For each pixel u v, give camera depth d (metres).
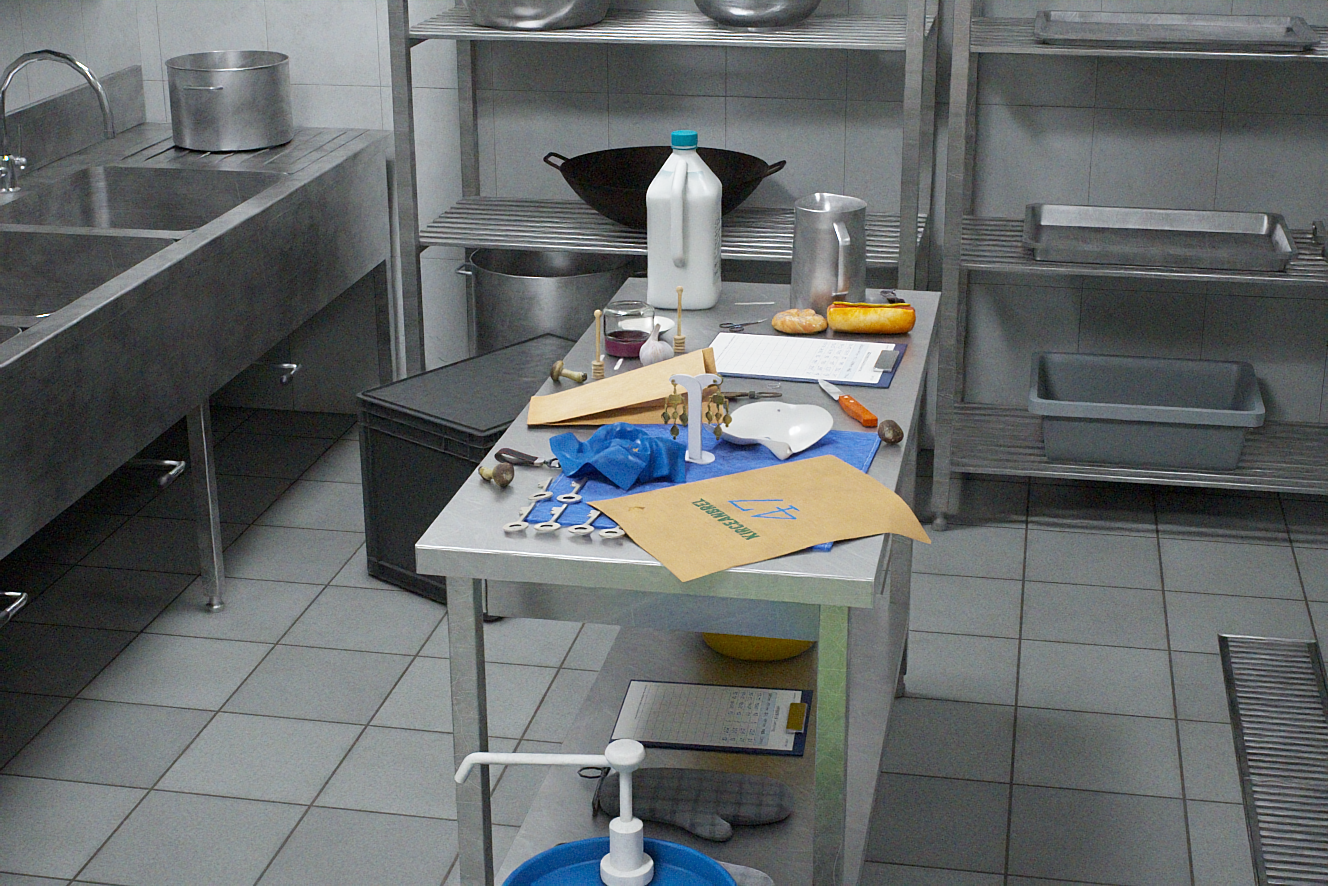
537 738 3.667
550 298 4.657
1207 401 4.797
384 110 5.085
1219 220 4.663
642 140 4.981
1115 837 3.329
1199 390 4.796
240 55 4.987
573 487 2.661
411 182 4.550
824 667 2.459
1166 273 4.327
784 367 3.149
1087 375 4.840
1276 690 3.834
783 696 3.379
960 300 4.921
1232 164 4.721
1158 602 4.217
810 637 2.654
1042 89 4.748
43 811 3.425
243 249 4.170
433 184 5.128
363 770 3.557
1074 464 4.580
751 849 2.929
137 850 3.305
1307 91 4.631
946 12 4.730
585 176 4.807
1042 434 4.774
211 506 4.111
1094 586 4.297
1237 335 4.859
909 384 3.080
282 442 5.188
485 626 4.124
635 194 4.480
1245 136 4.693
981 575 4.356
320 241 4.614
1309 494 4.801
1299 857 3.368
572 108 4.988
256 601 4.246
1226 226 4.662
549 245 4.583
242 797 3.469
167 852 3.299
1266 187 4.724
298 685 3.874
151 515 4.712
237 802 3.453
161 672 3.929
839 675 2.459
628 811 2.440
